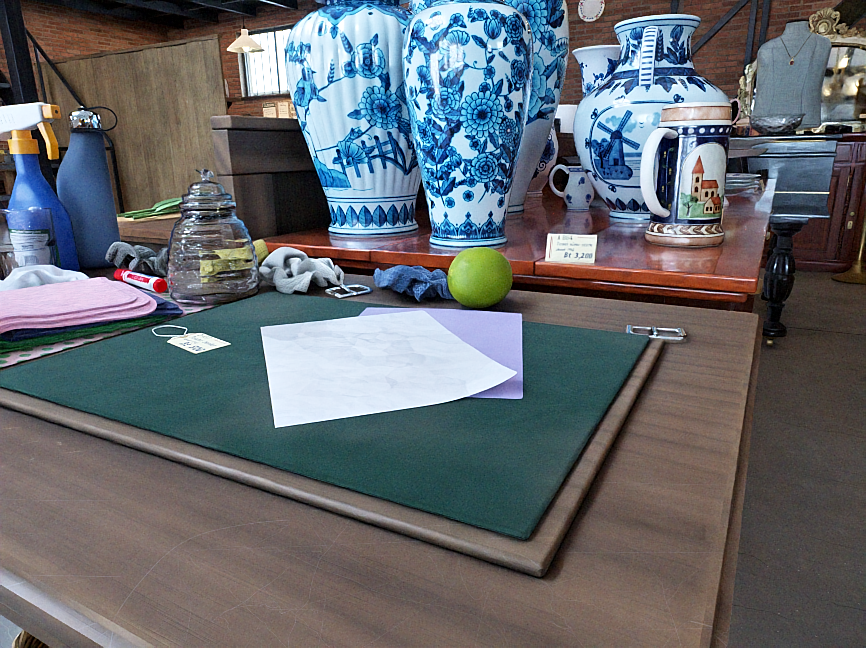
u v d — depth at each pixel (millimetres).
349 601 217
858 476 1676
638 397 388
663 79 1000
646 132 995
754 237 909
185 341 485
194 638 201
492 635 200
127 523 266
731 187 1636
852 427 1964
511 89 775
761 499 1577
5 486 298
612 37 5178
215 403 364
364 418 340
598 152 1061
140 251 828
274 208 1040
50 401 383
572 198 1337
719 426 345
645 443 327
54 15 6500
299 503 278
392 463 290
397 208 1000
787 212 2491
